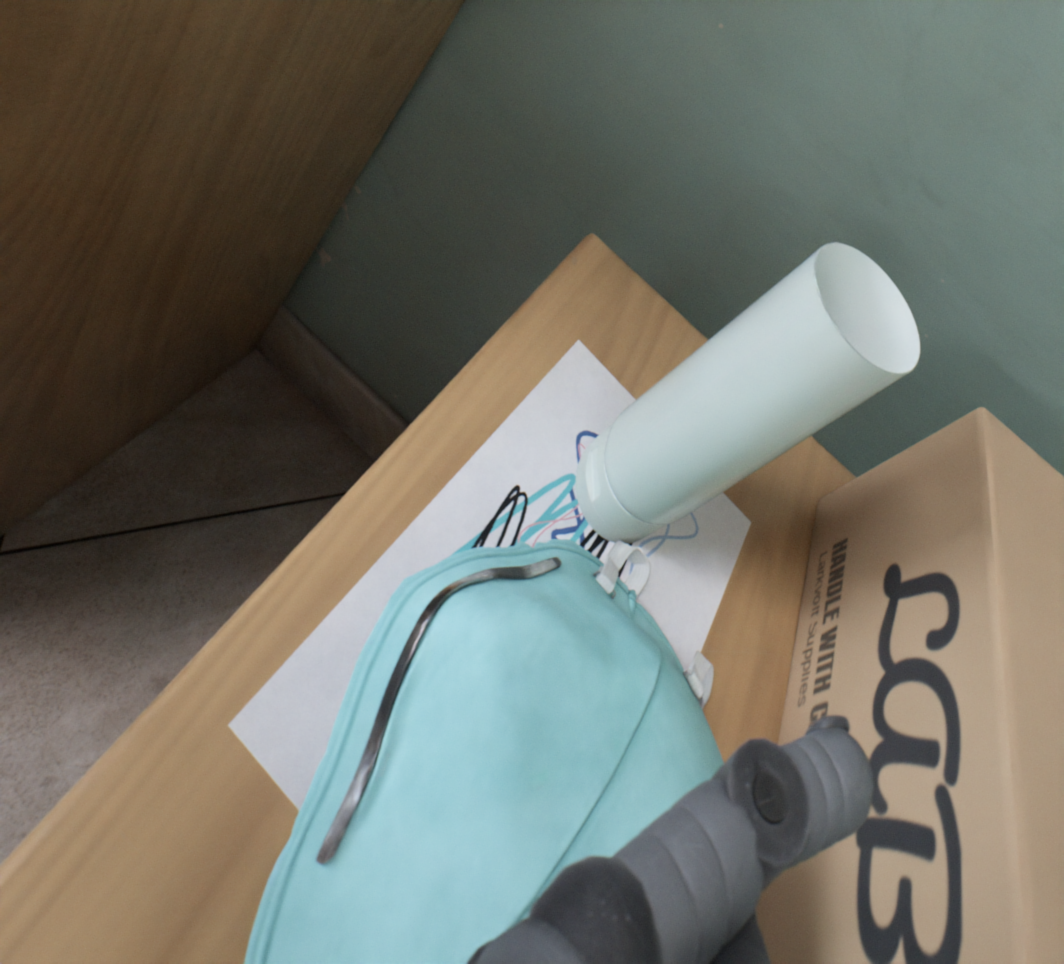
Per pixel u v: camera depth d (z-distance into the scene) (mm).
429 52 638
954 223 553
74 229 403
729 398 244
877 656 269
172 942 165
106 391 618
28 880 159
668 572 299
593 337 359
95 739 627
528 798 176
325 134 587
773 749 128
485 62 651
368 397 870
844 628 293
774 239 612
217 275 625
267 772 192
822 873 225
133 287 514
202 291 625
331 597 226
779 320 235
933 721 231
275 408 885
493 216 713
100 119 352
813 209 590
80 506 720
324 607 223
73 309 468
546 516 284
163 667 681
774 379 232
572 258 387
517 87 648
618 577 282
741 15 553
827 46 538
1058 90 494
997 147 522
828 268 265
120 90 348
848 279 267
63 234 398
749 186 603
